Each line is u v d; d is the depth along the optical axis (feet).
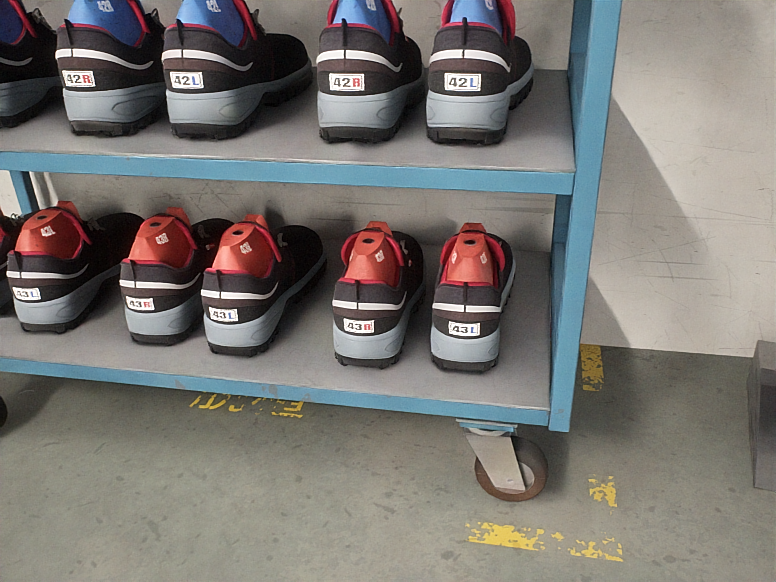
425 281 3.561
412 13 3.620
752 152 3.636
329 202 4.233
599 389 3.986
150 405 3.995
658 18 3.418
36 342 3.376
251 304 3.090
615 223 3.960
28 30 3.022
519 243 4.129
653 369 4.132
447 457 3.565
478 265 2.909
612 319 4.256
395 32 2.709
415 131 2.750
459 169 2.430
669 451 3.552
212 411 3.932
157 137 2.788
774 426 3.678
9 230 3.622
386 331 3.014
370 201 4.179
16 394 4.121
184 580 2.987
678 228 3.905
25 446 3.735
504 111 2.560
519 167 2.385
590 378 4.075
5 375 4.285
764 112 3.533
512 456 3.116
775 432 3.639
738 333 4.144
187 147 2.672
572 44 3.379
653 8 3.401
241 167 2.582
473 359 2.981
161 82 2.982
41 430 3.841
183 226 3.334
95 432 3.813
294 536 3.168
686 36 3.433
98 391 4.120
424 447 3.632
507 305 3.528
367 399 3.001
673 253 3.981
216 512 3.303
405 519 3.232
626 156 3.768
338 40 2.452
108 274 3.718
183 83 2.595
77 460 3.631
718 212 3.820
